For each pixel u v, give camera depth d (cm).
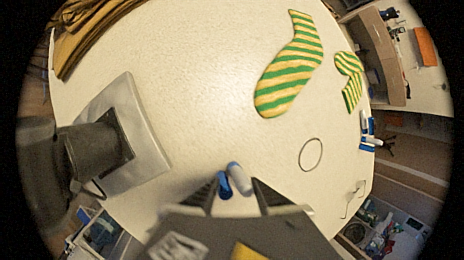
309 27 17.0
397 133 128.2
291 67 16.8
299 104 19.6
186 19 13.6
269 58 17.3
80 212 34.1
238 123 17.9
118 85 11.8
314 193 24.1
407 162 81.3
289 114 19.4
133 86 12.9
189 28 14.0
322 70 19.8
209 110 16.8
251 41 16.3
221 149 17.9
